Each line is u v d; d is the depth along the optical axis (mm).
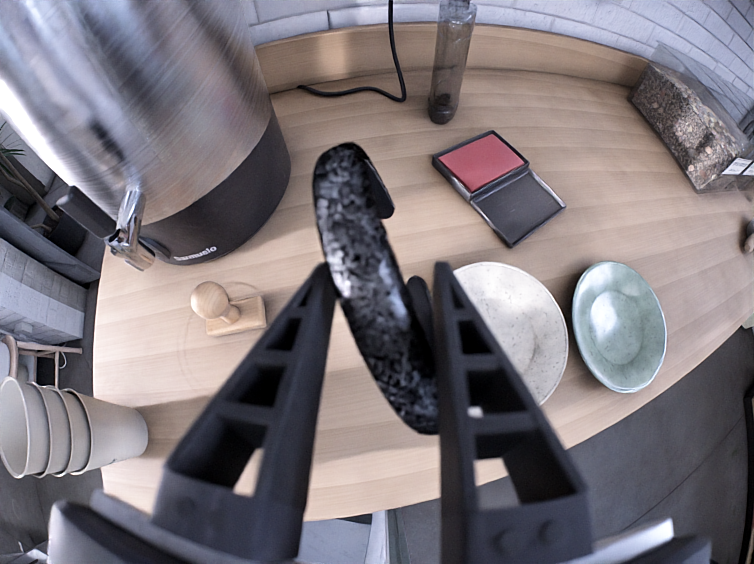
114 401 254
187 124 174
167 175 192
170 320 290
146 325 288
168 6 102
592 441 984
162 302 298
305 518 219
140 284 307
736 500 650
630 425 989
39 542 619
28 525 648
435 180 349
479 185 329
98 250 1384
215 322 271
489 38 391
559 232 321
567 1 320
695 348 258
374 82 431
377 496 228
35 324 882
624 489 877
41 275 931
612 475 913
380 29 361
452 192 342
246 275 308
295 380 60
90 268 1209
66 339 1137
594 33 377
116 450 188
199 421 51
